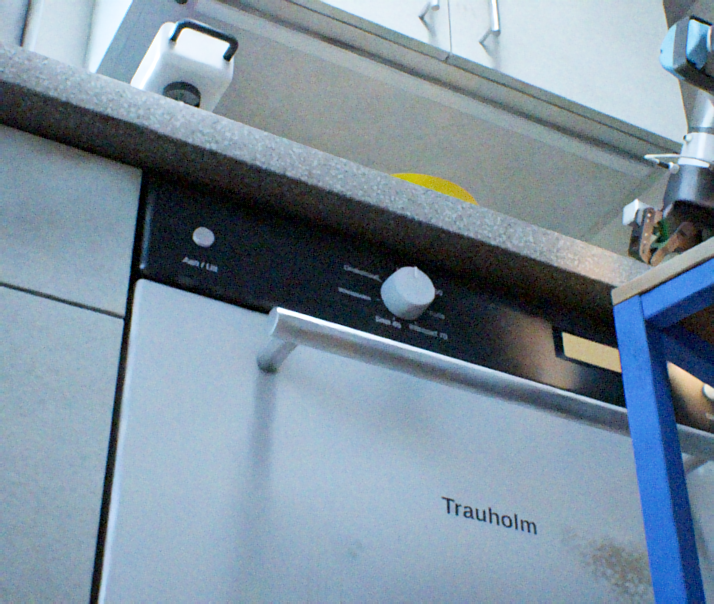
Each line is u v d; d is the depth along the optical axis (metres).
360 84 1.757
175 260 0.980
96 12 1.869
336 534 0.924
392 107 1.793
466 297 1.108
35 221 0.942
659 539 0.883
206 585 0.855
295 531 0.909
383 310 1.054
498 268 1.130
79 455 0.861
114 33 1.683
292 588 0.885
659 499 0.897
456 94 1.755
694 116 1.552
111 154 1.009
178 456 0.896
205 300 0.978
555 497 1.042
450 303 1.095
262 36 1.669
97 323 0.922
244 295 0.994
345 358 1.014
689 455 1.093
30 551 0.810
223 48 1.604
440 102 1.767
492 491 1.014
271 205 1.060
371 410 0.999
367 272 1.068
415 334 1.057
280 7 1.645
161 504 0.871
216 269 0.994
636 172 1.885
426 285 1.060
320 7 1.646
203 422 0.921
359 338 0.948
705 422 1.169
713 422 1.174
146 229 0.984
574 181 1.921
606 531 1.049
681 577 0.858
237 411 0.939
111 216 0.978
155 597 0.834
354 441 0.975
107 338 0.919
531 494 1.031
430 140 1.848
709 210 1.522
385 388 1.017
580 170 1.901
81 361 0.899
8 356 0.874
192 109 1.019
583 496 1.057
